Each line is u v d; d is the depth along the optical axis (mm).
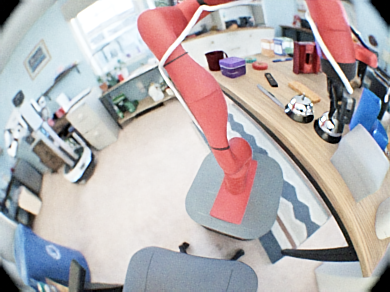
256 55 604
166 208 990
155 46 228
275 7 1363
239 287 260
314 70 383
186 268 356
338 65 106
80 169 1268
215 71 543
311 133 241
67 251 623
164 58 231
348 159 138
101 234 925
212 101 292
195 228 845
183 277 328
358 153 114
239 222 541
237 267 328
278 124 282
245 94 384
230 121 1394
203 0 154
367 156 102
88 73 1427
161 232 872
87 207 1152
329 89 177
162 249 446
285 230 658
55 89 1282
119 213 1041
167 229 880
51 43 791
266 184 624
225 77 486
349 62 87
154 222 934
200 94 281
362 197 102
